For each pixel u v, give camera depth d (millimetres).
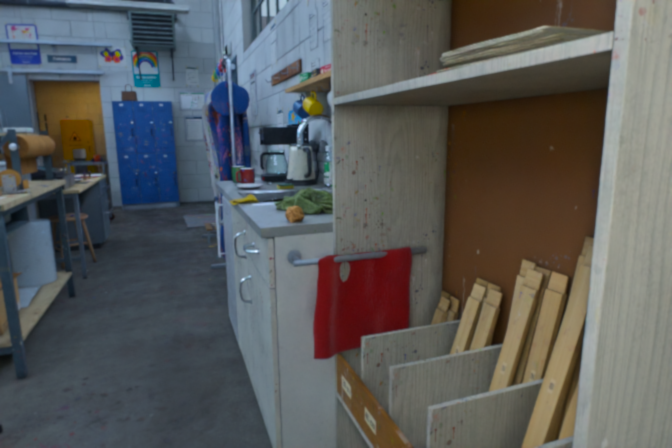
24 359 2212
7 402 2011
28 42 6748
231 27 5822
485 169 1242
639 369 540
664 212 506
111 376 2225
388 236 1397
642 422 561
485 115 1224
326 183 2341
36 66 6960
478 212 1285
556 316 1003
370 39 1267
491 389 1105
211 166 4740
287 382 1446
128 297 3328
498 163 1190
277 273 1369
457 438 939
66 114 10642
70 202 4645
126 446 1716
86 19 7069
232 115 3854
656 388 558
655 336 539
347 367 1326
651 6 447
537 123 1052
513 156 1135
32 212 3354
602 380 521
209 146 4787
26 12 6795
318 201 1659
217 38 7011
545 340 1021
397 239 1409
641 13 444
